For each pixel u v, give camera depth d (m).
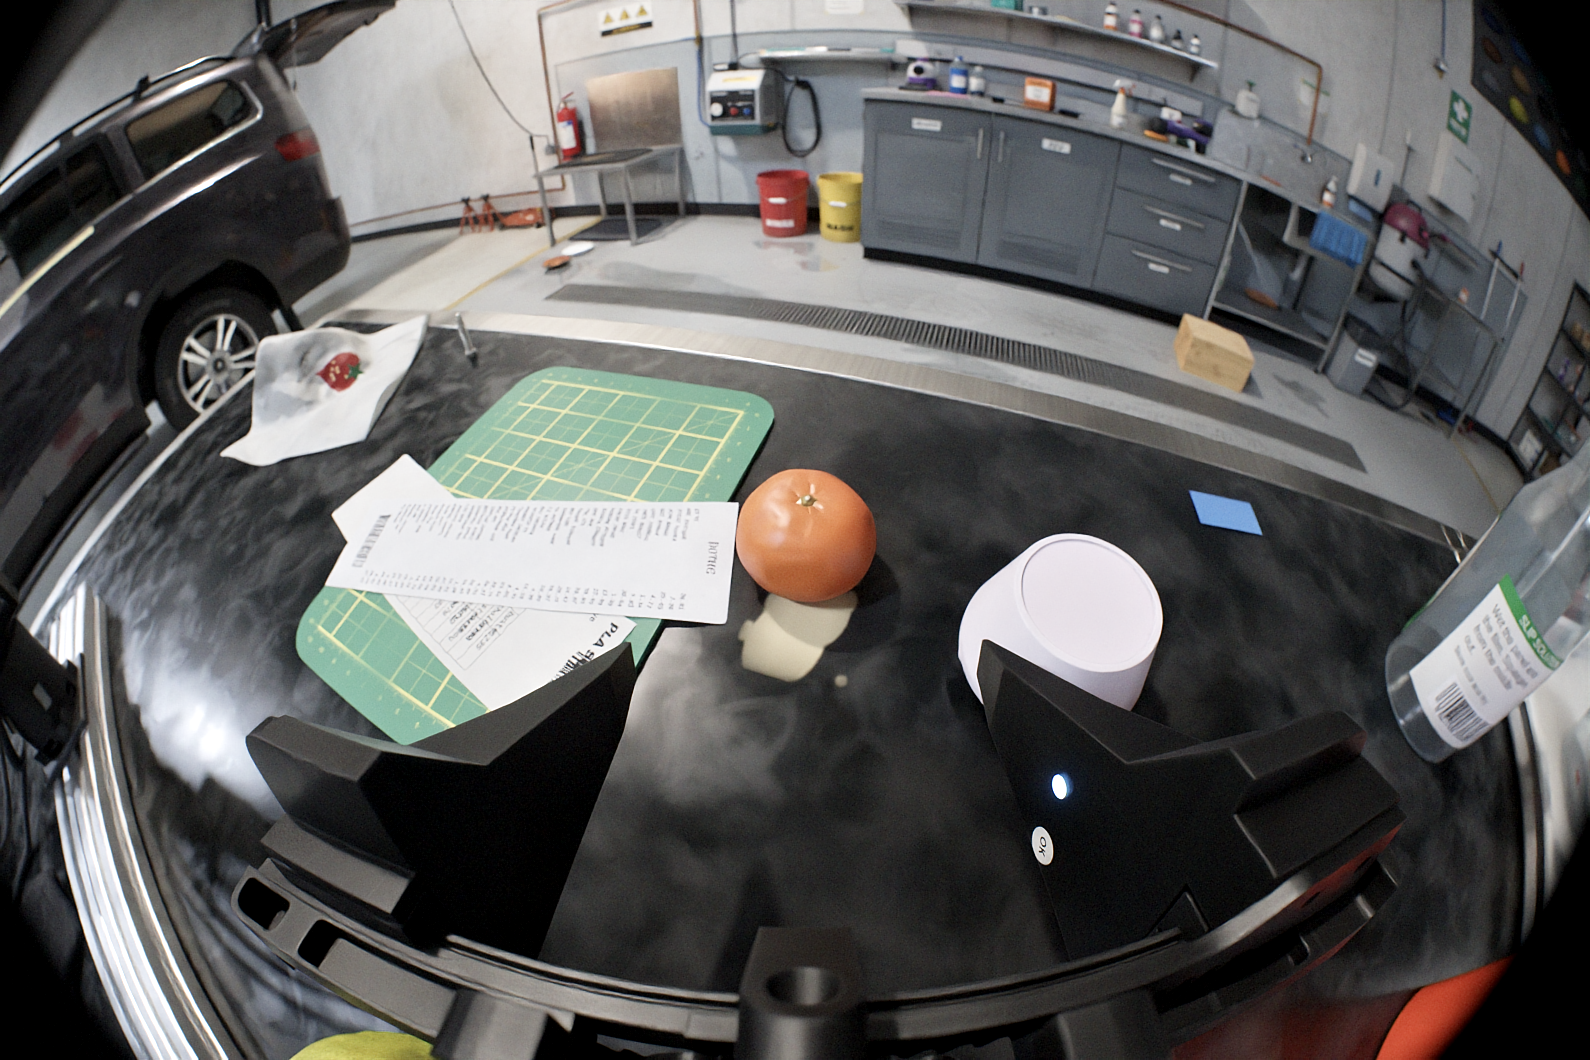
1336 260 1.563
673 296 2.352
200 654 0.167
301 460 0.285
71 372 0.759
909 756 0.158
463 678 0.175
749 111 2.508
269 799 0.125
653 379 0.317
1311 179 1.644
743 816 0.146
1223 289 2.224
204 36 1.877
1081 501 0.237
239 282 1.737
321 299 3.212
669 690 0.178
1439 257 1.304
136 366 1.183
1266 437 1.548
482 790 0.064
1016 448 0.266
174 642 0.169
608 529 0.229
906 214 2.336
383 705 0.163
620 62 2.713
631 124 3.026
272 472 0.277
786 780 0.154
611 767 0.157
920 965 0.108
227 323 1.592
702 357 0.339
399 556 0.218
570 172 2.703
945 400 0.298
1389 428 1.616
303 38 1.592
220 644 0.174
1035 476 0.250
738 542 0.198
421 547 0.222
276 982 0.070
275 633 0.184
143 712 0.132
